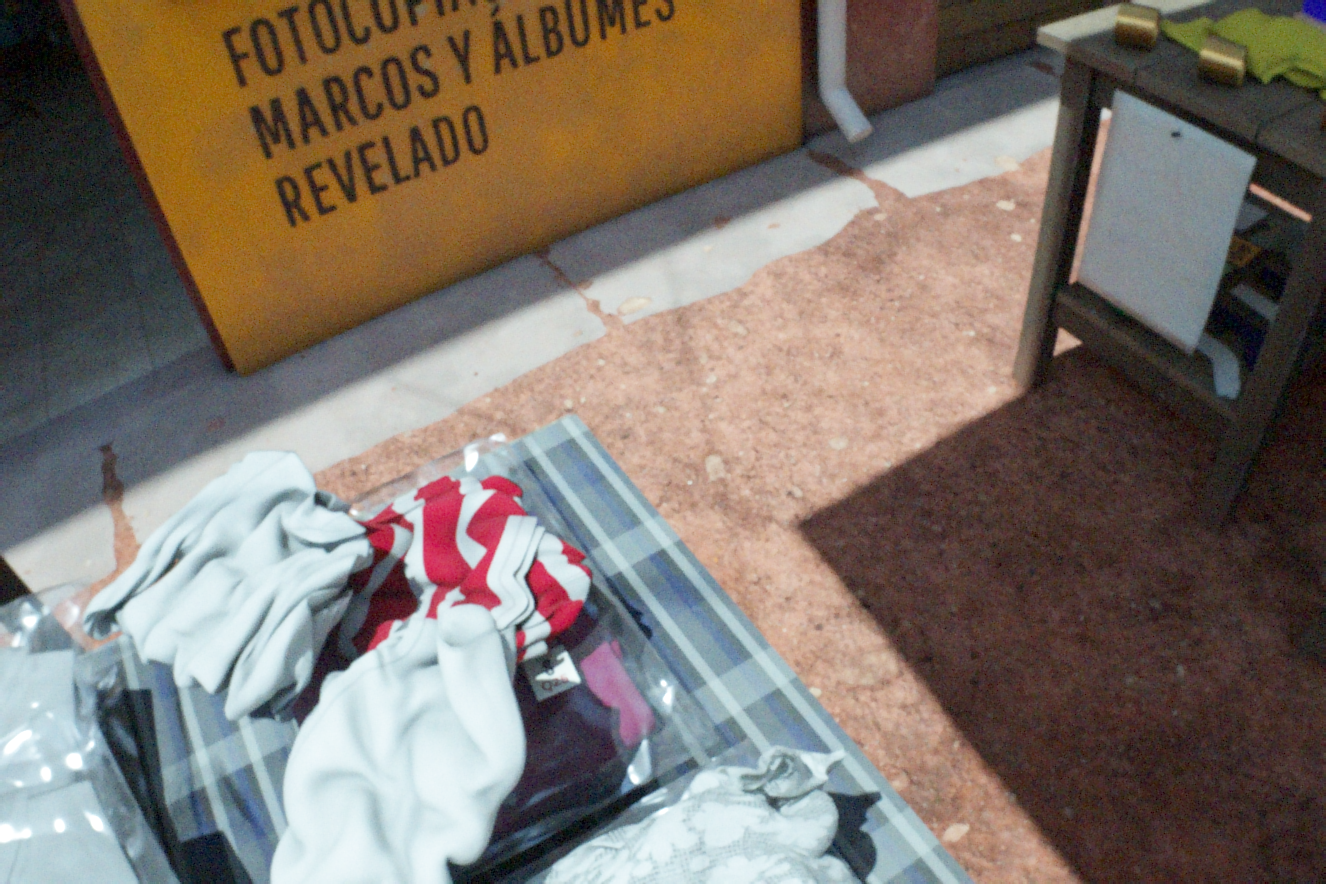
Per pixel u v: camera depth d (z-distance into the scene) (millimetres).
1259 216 1876
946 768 1392
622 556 787
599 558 788
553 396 2053
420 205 2199
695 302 2237
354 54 1896
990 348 2039
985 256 2273
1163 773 1338
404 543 699
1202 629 1502
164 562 670
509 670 510
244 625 591
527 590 632
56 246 2824
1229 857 1231
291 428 2062
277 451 716
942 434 1872
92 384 2266
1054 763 1375
